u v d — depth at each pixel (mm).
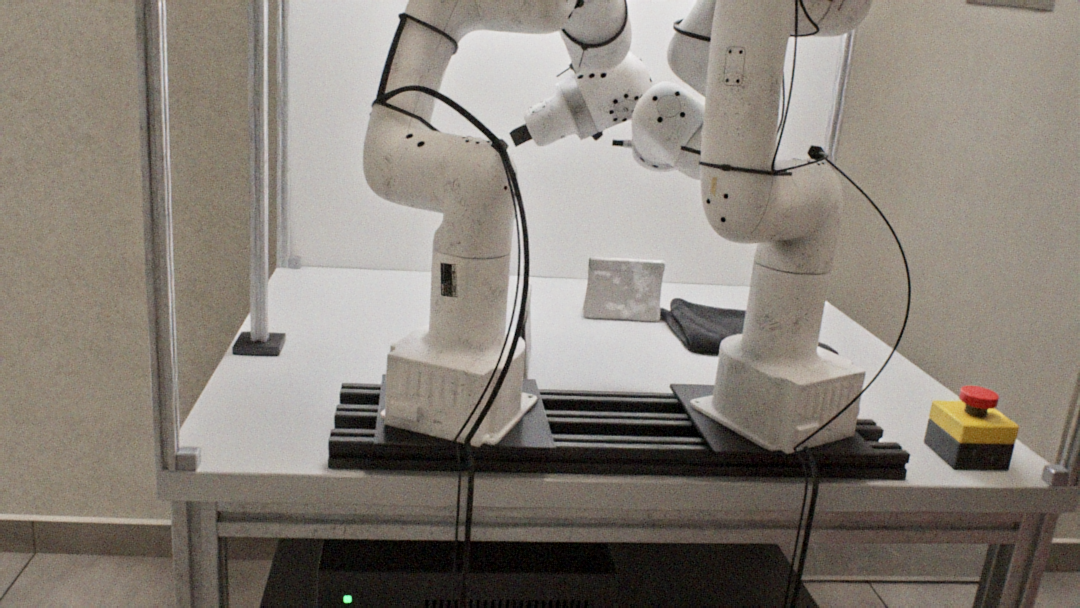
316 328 1281
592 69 1062
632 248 1632
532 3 882
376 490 889
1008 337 1907
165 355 830
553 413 985
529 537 932
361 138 1532
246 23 1671
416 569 1216
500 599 1236
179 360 1848
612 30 1012
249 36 1071
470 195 861
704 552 1709
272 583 1519
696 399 1023
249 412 1002
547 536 934
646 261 1400
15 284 1777
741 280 1670
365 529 912
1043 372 1938
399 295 1461
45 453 1884
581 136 1129
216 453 905
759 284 944
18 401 1847
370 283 1513
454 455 905
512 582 1230
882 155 1772
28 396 1845
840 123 1581
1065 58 1743
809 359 950
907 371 1288
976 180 1801
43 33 1649
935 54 1722
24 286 1780
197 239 1779
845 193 1788
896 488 946
